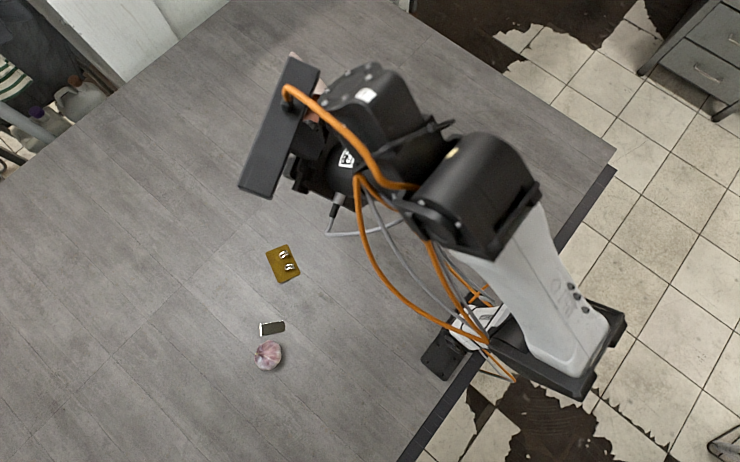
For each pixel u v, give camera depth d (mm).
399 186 260
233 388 752
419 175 276
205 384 753
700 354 1646
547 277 285
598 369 1621
